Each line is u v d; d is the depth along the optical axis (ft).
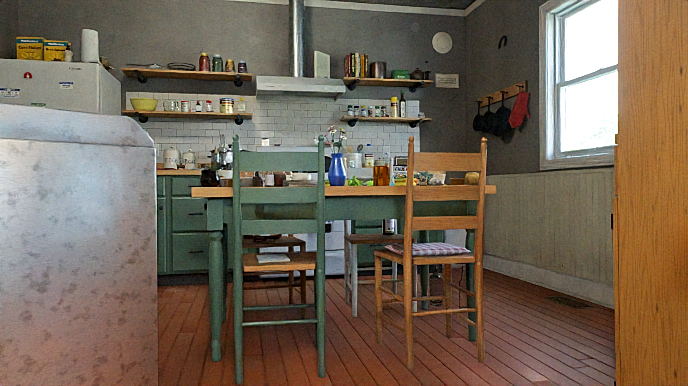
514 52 13.544
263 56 15.108
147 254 4.997
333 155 7.576
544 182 12.264
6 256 4.122
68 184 4.465
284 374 6.545
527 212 12.998
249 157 6.157
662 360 4.231
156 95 14.469
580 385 6.131
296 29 14.671
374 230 13.695
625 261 4.606
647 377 4.389
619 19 4.658
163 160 14.506
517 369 6.665
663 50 4.185
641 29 4.409
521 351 7.396
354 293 9.419
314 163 6.296
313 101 15.417
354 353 7.348
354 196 7.455
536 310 9.859
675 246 4.086
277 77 14.128
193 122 14.681
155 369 5.058
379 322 7.782
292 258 6.945
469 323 7.256
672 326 4.128
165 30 14.530
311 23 15.412
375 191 7.336
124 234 4.829
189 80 14.665
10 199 4.144
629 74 4.540
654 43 4.274
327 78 14.492
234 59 14.931
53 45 12.936
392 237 9.864
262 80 13.796
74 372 4.500
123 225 4.822
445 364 6.862
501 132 13.895
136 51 14.367
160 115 14.124
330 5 15.487
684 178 3.997
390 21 15.938
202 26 14.743
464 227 6.830
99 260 4.657
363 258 13.630
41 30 13.870
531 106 12.770
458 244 15.095
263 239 9.307
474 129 15.346
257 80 13.755
